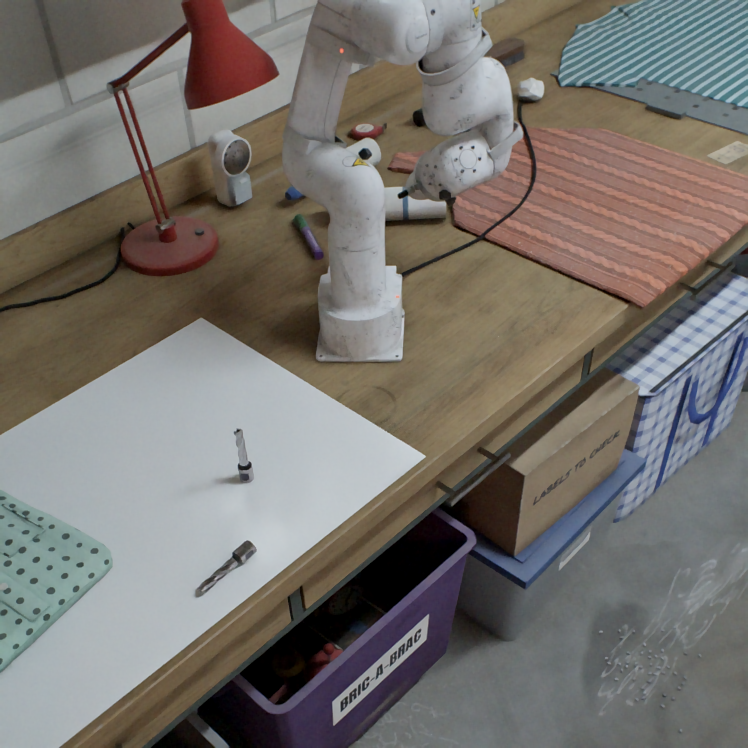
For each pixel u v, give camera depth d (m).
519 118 1.855
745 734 1.879
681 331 2.125
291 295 1.478
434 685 1.997
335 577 1.238
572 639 2.059
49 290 1.525
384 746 1.903
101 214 1.587
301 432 1.249
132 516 1.158
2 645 0.997
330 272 1.300
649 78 1.950
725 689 1.953
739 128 1.780
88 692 0.984
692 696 1.945
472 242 1.547
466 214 1.605
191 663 1.022
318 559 1.111
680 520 2.283
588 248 1.511
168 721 1.112
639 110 1.864
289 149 1.234
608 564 2.200
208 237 1.578
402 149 1.802
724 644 2.029
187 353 1.384
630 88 1.927
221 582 1.078
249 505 1.161
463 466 1.354
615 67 1.992
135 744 1.084
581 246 1.516
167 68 1.565
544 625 2.089
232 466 1.211
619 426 1.868
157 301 1.486
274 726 1.535
